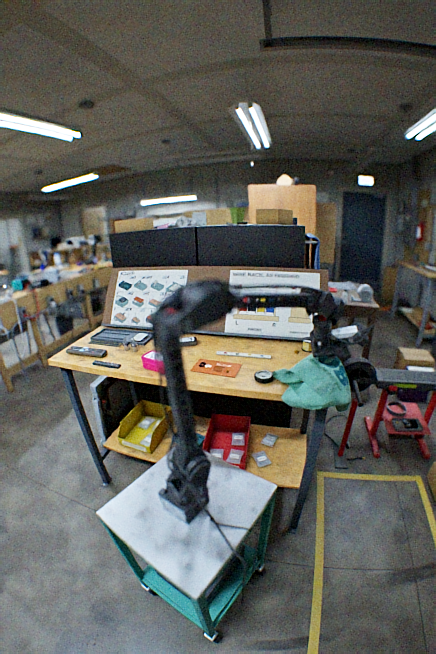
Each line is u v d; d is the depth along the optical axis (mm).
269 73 1641
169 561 510
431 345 2911
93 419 2000
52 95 1589
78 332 3346
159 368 509
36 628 642
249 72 1637
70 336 3206
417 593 729
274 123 2807
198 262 1469
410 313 3496
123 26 986
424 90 1461
